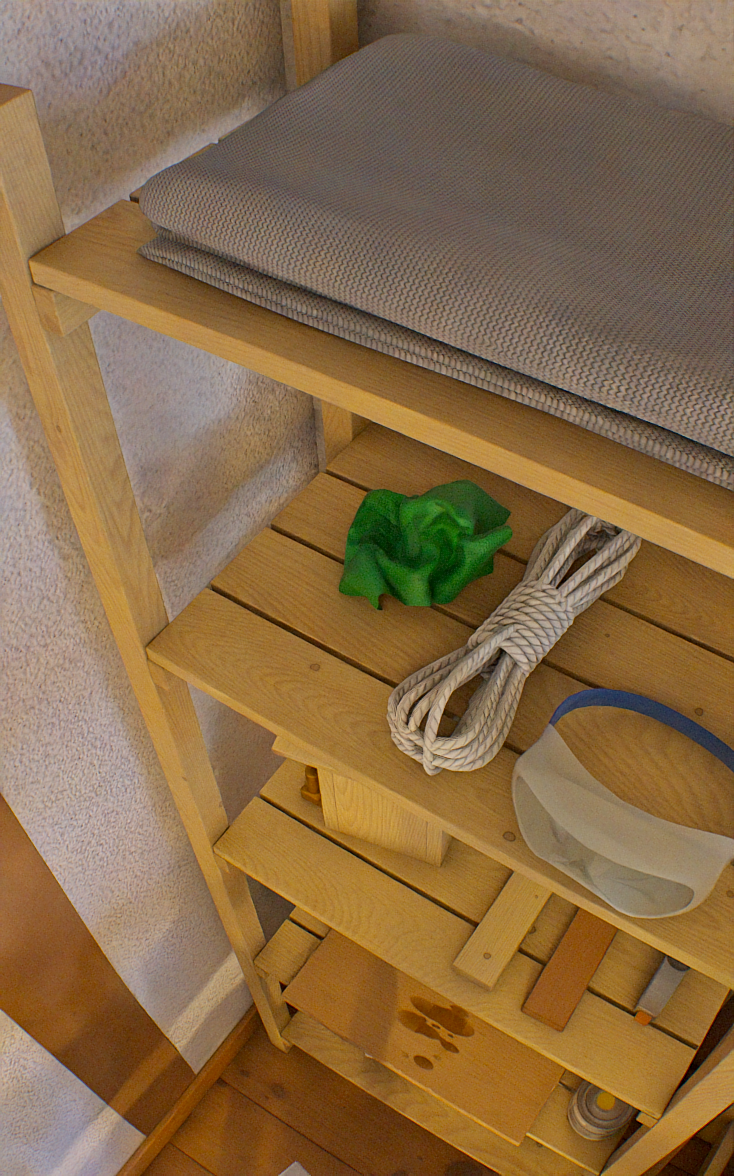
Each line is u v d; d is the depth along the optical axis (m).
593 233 0.494
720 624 0.833
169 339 0.829
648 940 0.677
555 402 0.448
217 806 1.083
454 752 0.716
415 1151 1.651
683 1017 0.974
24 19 0.569
